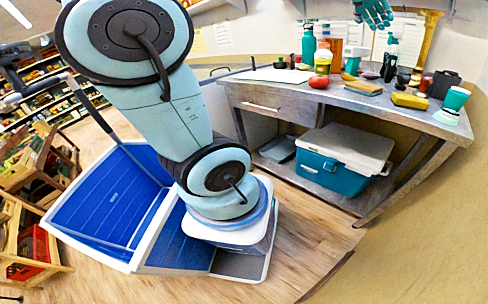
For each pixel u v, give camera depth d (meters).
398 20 0.390
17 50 0.205
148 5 0.081
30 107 2.384
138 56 0.107
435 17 0.256
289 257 0.794
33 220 0.962
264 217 0.408
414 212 0.439
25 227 0.897
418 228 0.337
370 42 0.567
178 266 0.431
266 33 0.875
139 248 0.318
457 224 0.200
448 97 0.289
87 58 0.088
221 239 0.373
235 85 0.679
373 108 0.374
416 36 0.395
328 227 0.898
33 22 0.991
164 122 0.180
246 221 0.357
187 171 0.231
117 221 0.711
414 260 0.240
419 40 0.400
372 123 0.884
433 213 0.318
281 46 0.896
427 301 0.117
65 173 1.384
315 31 0.682
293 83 0.549
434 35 0.358
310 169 0.890
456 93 0.286
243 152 0.268
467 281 0.091
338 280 0.504
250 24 0.879
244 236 0.372
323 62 0.472
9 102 0.268
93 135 2.437
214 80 0.804
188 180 0.235
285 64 0.748
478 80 0.337
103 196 0.652
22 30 1.015
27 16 0.786
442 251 0.185
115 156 0.719
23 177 0.779
